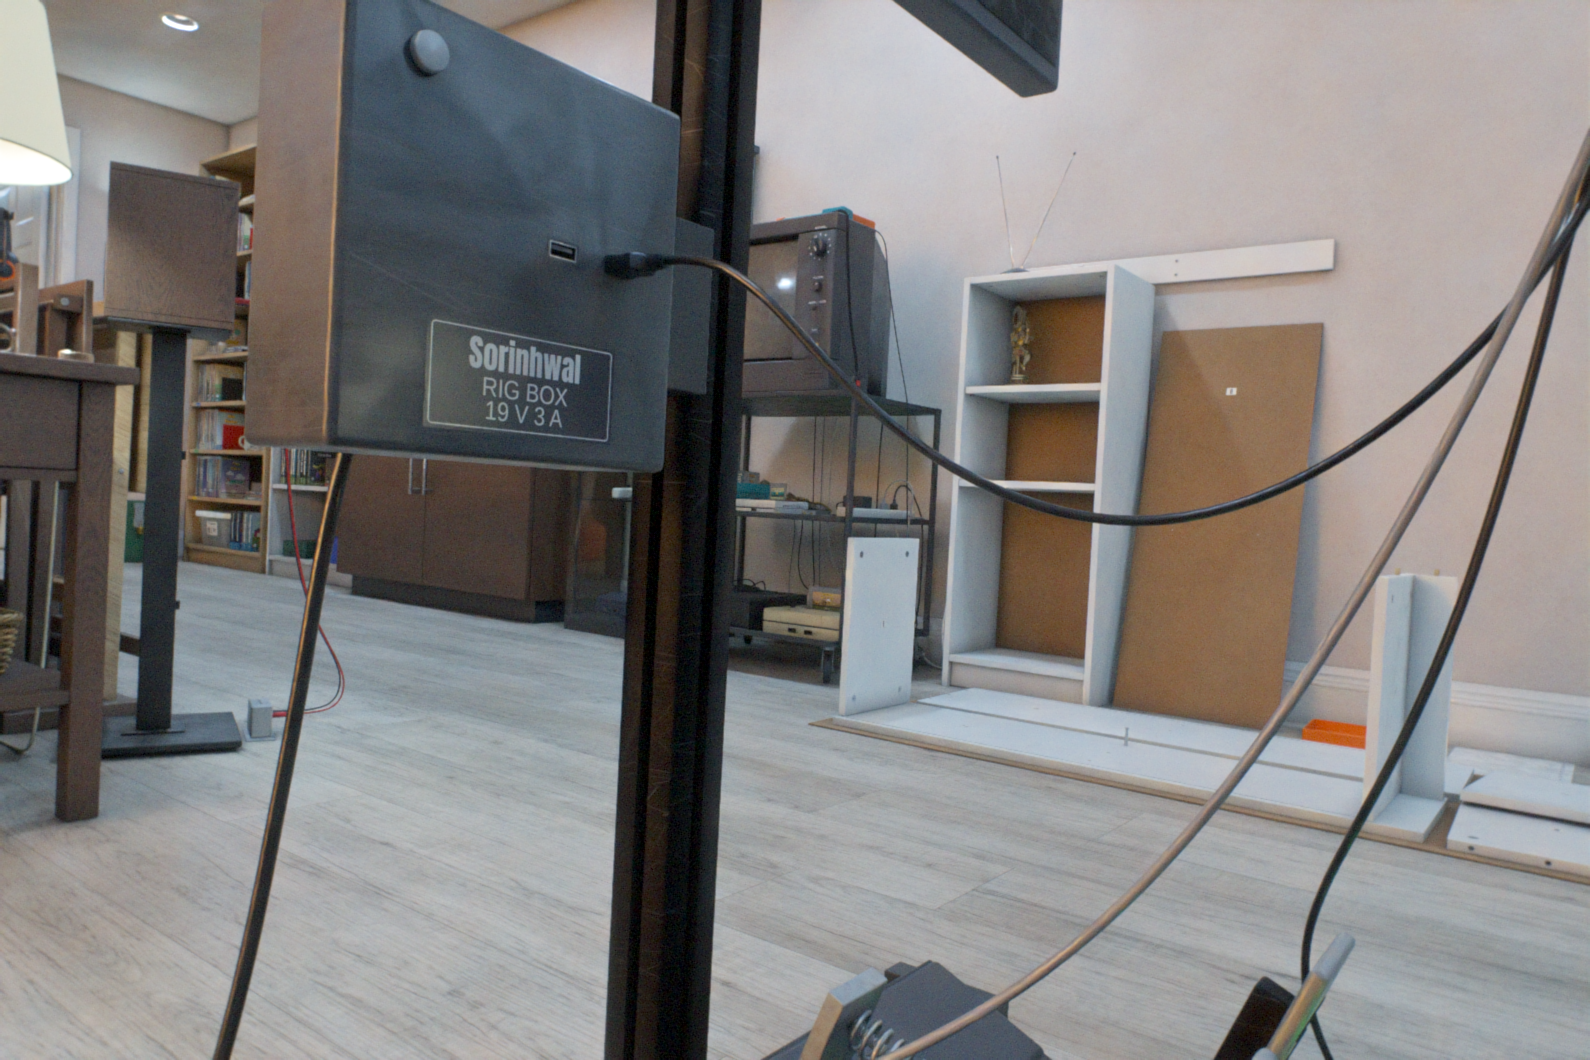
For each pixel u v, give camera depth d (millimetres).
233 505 5657
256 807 1471
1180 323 2759
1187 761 1976
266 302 384
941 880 1325
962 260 3143
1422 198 2436
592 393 447
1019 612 2975
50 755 1680
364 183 363
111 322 1714
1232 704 2483
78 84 5315
